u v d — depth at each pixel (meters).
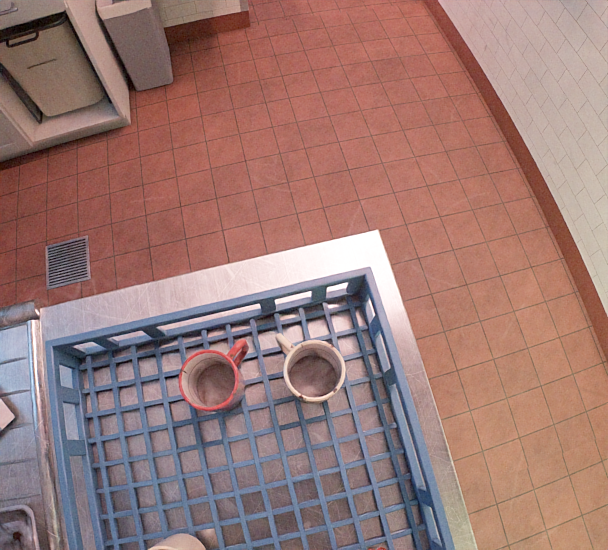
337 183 1.847
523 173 1.870
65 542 0.591
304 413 0.668
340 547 0.594
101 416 0.664
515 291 1.671
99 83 1.740
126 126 1.975
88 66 1.671
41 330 0.715
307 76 2.070
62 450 0.552
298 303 0.708
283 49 2.142
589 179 1.463
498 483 1.414
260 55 2.127
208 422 0.663
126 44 1.768
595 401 1.506
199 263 1.722
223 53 2.137
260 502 0.619
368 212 1.797
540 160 1.726
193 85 2.059
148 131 1.961
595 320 1.591
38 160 1.919
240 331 0.701
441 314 1.641
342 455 0.644
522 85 1.701
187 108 2.005
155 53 1.863
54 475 0.631
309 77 2.068
